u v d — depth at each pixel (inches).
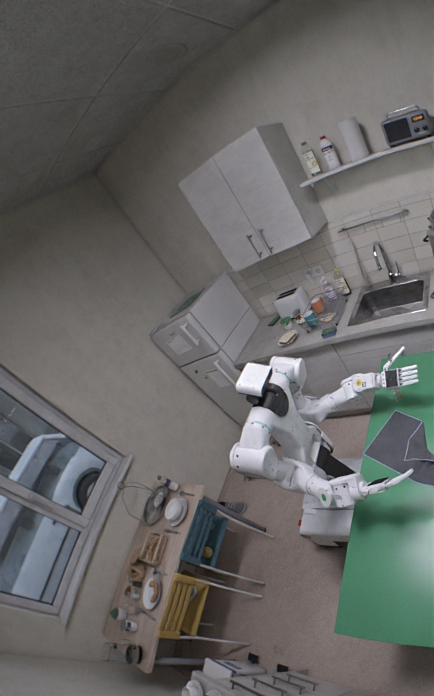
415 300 81.17
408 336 70.76
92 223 51.14
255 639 66.77
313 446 53.42
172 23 19.94
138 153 46.74
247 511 94.15
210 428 97.67
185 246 72.26
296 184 53.66
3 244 31.40
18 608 31.89
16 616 30.60
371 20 29.67
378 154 48.00
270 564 79.80
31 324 40.31
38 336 42.22
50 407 46.92
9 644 27.59
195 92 37.91
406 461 48.94
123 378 66.02
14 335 36.78
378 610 36.33
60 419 48.95
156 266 74.46
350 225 68.45
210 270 80.05
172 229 67.01
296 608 69.79
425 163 54.27
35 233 37.52
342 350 76.52
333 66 37.04
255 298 89.13
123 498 63.15
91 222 50.79
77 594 44.85
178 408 84.89
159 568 54.80
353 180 58.70
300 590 72.63
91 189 48.29
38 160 26.52
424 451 48.38
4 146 18.22
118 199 56.02
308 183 53.45
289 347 76.14
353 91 41.54
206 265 78.44
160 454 76.96
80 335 52.89
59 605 41.00
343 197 62.37
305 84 39.87
